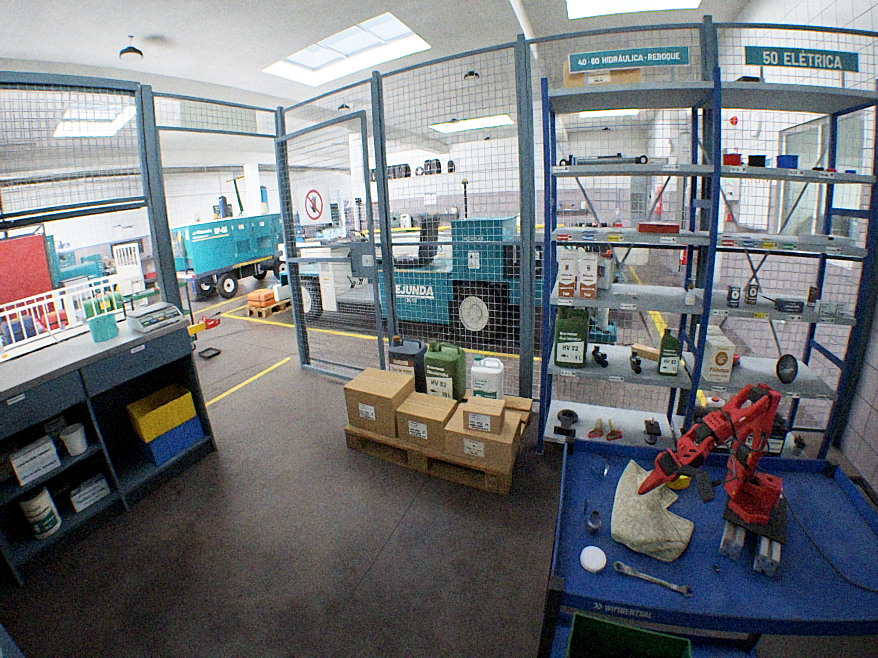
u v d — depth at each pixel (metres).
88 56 2.750
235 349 4.277
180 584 1.303
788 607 0.394
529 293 2.419
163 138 6.583
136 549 1.438
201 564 1.425
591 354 2.124
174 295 2.262
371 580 1.416
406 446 2.110
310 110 6.527
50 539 1.240
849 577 0.384
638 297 1.806
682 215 6.556
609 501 0.727
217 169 9.419
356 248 2.821
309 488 1.983
